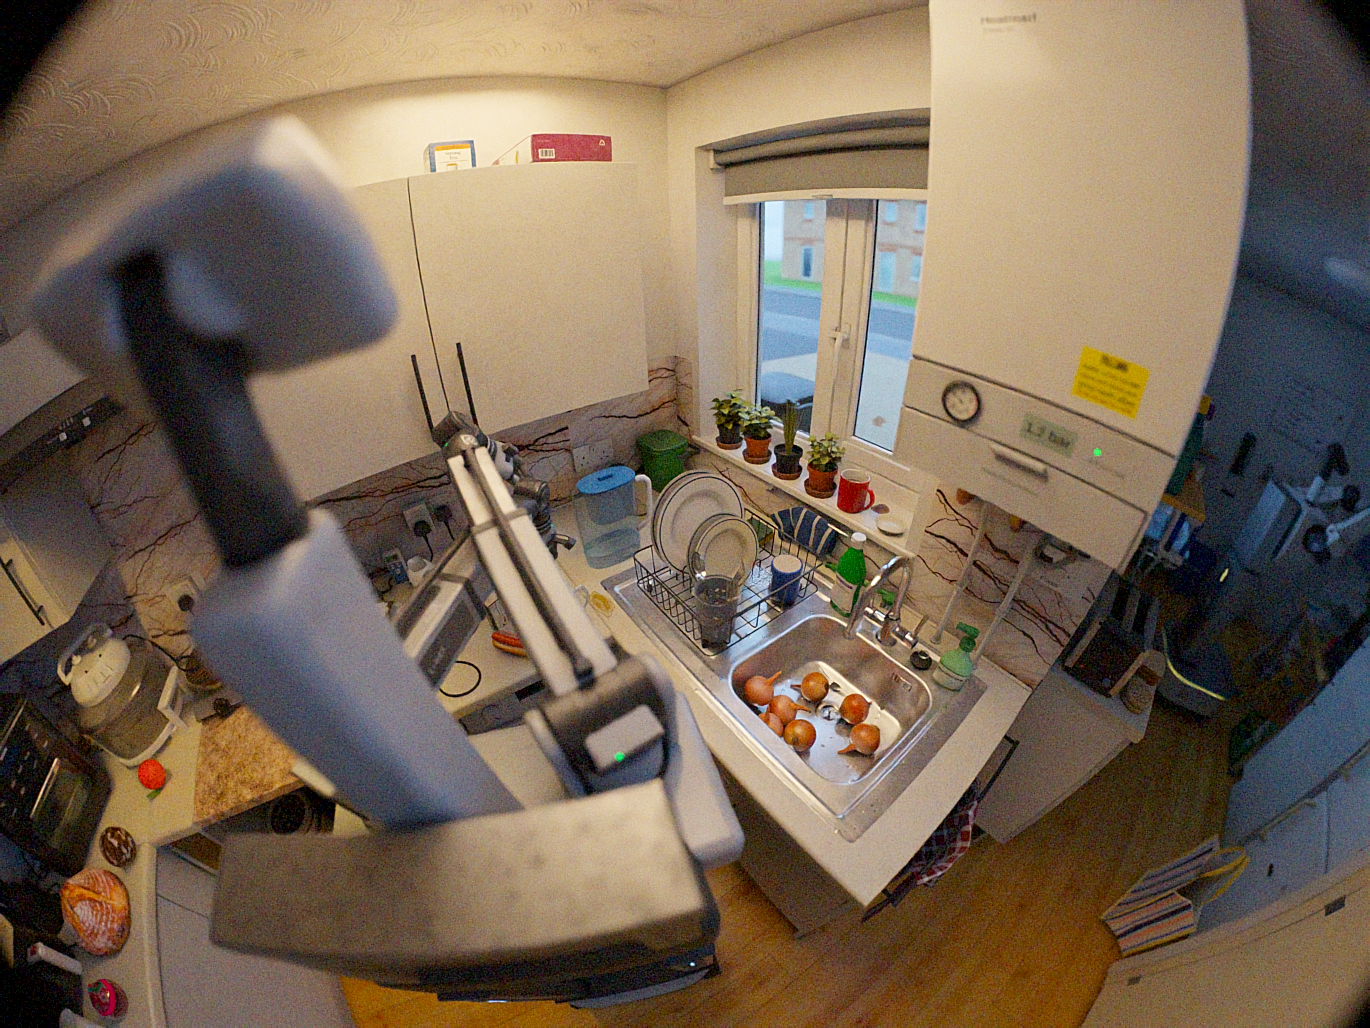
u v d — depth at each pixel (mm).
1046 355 429
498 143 835
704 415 1535
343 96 540
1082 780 844
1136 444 375
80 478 456
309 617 181
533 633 514
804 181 915
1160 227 255
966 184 407
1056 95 261
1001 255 420
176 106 238
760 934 1097
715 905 426
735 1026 842
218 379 139
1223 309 236
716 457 1535
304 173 109
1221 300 234
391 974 266
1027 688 844
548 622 525
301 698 177
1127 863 1013
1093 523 448
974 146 371
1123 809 1203
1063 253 358
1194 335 274
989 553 845
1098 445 415
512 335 858
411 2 328
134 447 561
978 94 327
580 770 469
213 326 120
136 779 482
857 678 1069
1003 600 806
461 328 784
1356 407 881
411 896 219
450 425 702
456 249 698
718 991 941
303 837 233
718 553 1094
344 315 176
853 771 886
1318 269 579
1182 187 214
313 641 180
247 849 206
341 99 541
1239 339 1505
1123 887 942
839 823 657
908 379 608
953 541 912
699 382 1455
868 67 573
